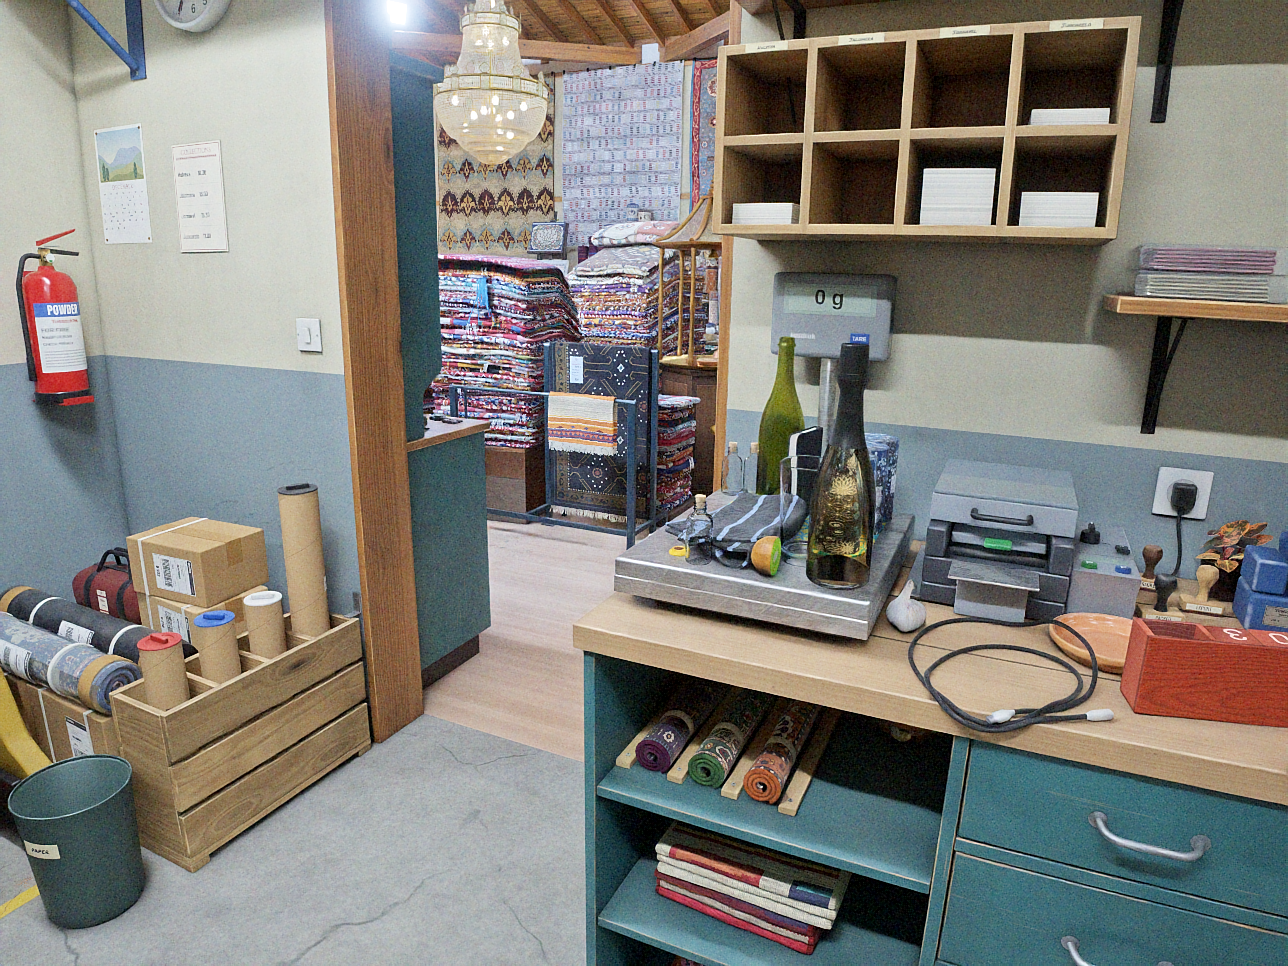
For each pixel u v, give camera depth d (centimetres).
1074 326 137.7
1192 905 89.5
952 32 114.7
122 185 233.3
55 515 245.9
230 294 223.1
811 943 121.5
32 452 237.4
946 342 147.3
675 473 449.3
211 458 241.8
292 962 159.1
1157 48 123.5
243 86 205.0
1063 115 113.2
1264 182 121.4
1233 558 131.1
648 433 412.5
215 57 207.1
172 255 230.2
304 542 211.2
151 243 233.1
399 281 233.2
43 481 241.4
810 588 109.8
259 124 205.4
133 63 217.6
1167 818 88.7
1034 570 118.3
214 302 226.6
